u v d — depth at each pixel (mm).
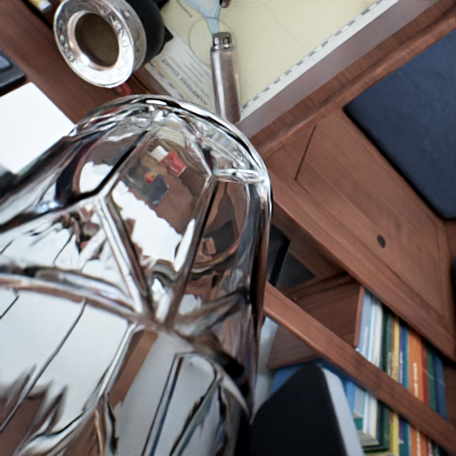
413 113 804
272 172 540
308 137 674
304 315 435
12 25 419
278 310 410
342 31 399
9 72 371
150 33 354
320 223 559
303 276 621
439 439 483
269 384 615
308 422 63
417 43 364
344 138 783
